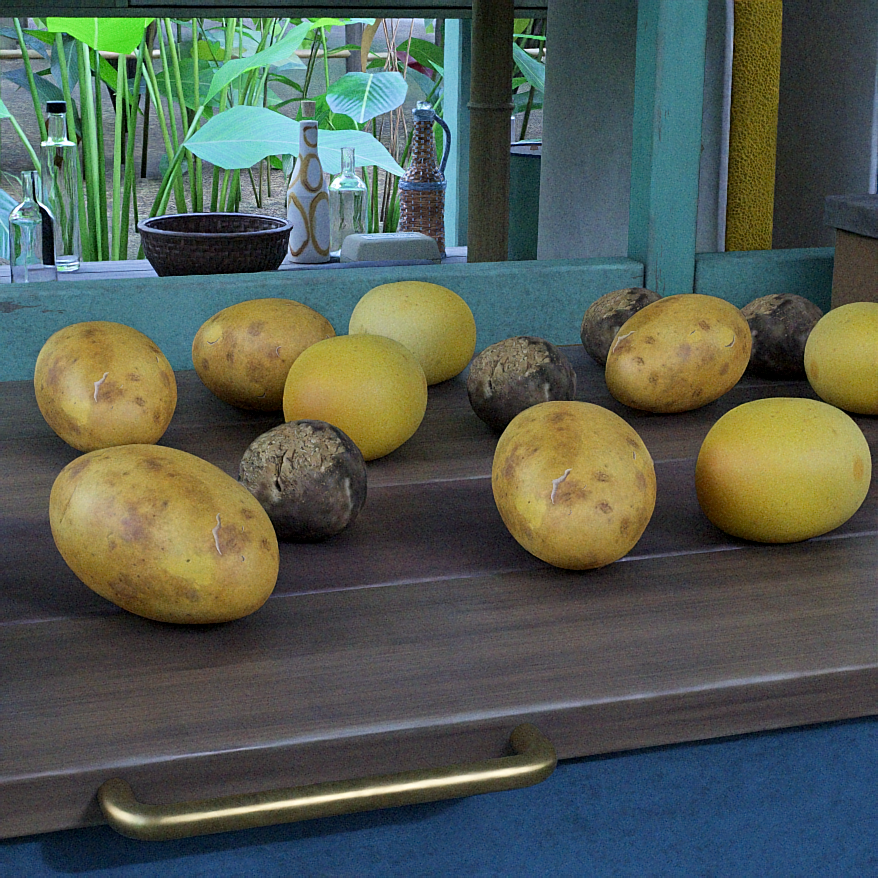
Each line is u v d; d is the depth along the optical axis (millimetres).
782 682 654
